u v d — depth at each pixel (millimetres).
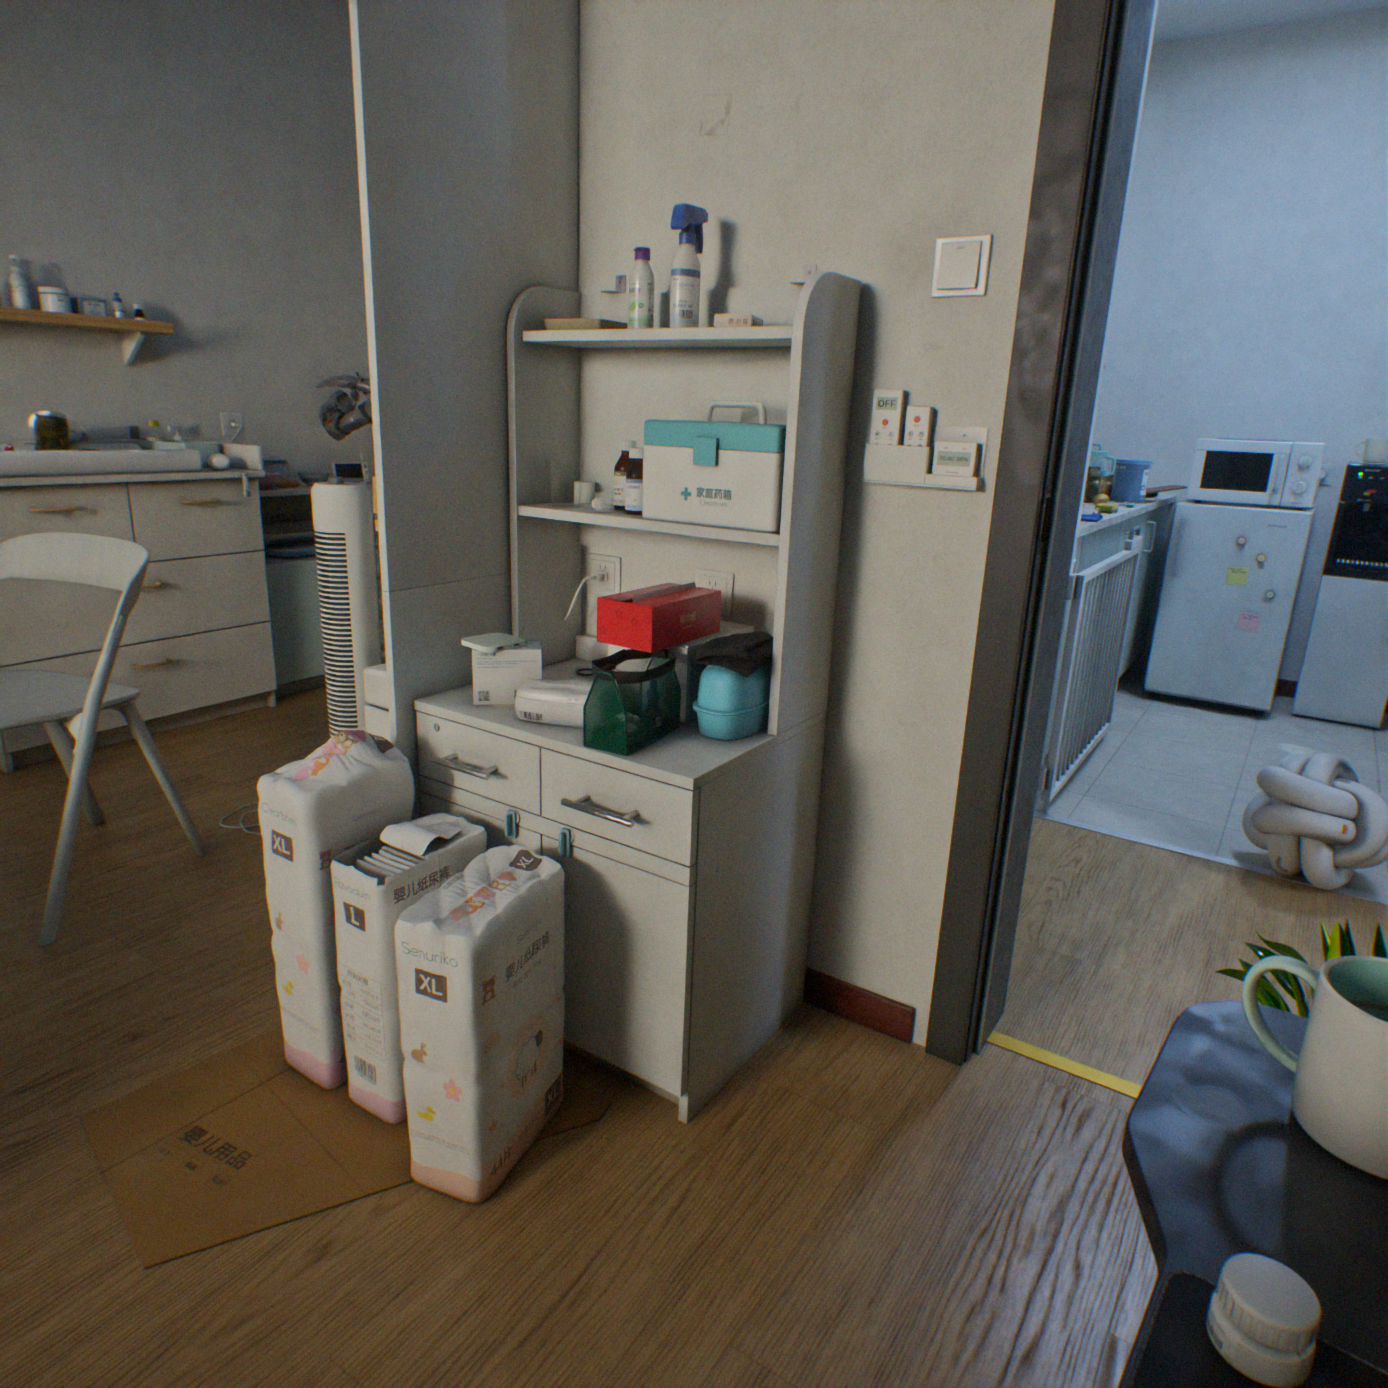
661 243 1724
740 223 1630
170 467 3082
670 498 1598
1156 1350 403
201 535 3214
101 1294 1229
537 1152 1491
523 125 1655
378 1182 1417
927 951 1733
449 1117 1350
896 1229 1375
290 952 1566
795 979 1840
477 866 1458
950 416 1503
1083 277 1392
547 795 1551
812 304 1402
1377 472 3639
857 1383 1153
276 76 3652
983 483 1497
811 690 1653
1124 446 4430
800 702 1624
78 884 2246
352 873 1428
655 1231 1356
